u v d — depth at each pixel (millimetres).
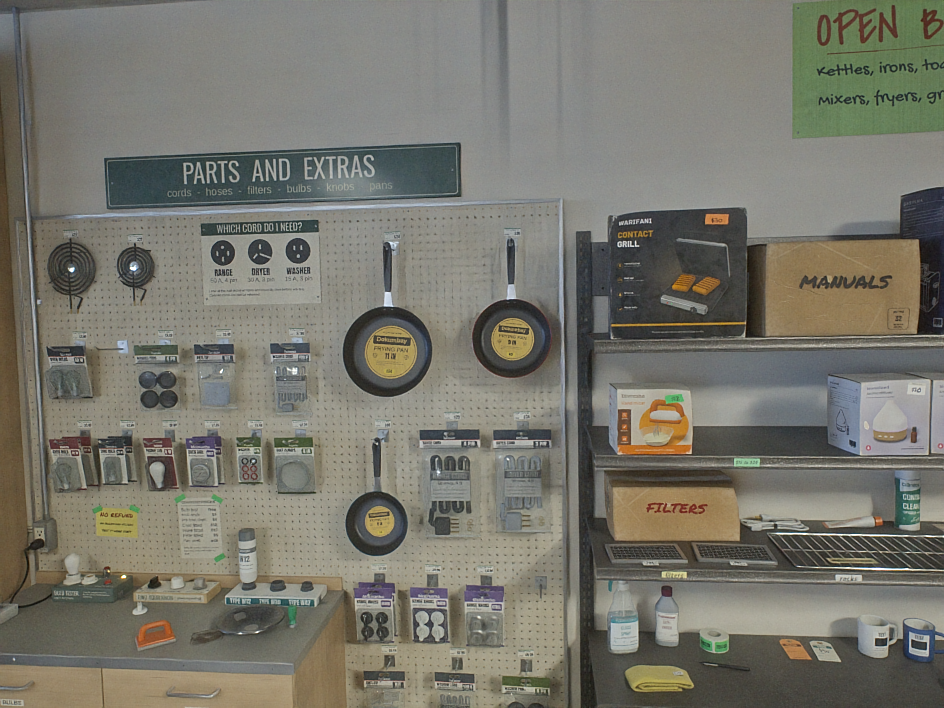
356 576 2322
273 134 2278
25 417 2434
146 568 2397
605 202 2185
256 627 2059
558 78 2175
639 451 1793
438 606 2223
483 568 2275
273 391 2309
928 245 1782
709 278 1768
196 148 2308
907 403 1729
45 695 1941
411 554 2298
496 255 2204
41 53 2341
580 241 2179
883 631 2034
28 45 2344
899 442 1734
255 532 2348
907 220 1870
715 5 2113
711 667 2011
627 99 2158
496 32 2184
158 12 2291
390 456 2283
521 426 2230
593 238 2196
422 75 2217
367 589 2221
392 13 2213
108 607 2217
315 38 2244
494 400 2262
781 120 2116
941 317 1736
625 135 2165
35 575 2471
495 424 2240
